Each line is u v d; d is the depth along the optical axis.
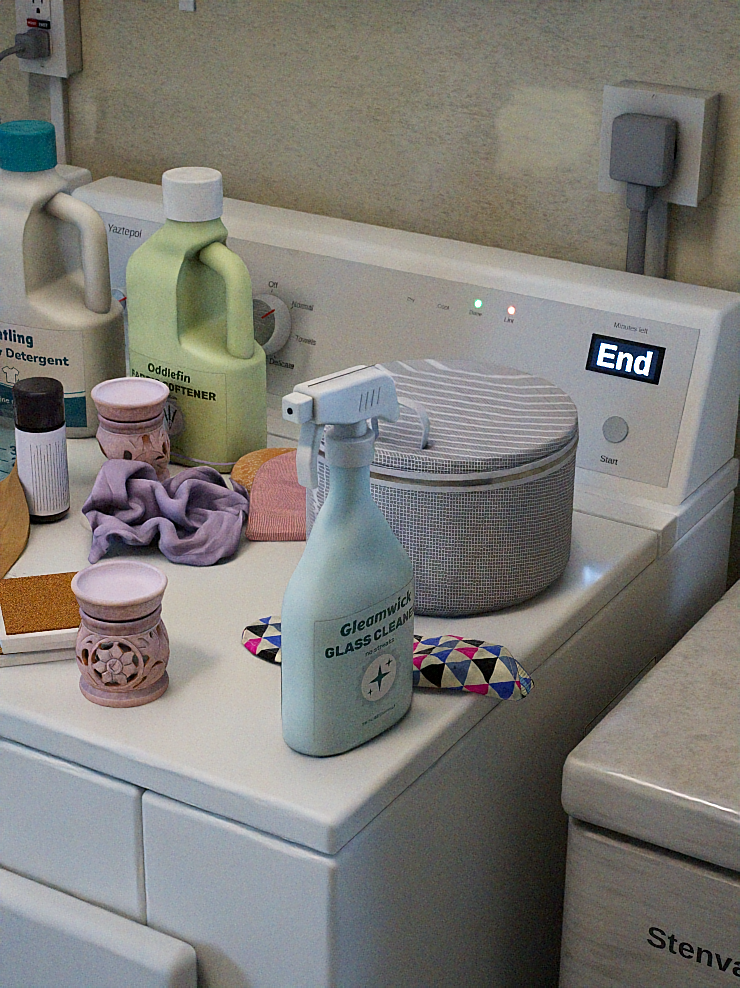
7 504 1.727
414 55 2.044
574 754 1.506
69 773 1.427
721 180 1.917
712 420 1.788
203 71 2.189
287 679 1.362
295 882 1.346
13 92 2.341
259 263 1.972
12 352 1.871
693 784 1.466
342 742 1.378
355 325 1.921
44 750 1.434
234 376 1.781
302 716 1.364
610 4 1.913
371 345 1.912
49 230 1.850
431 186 2.089
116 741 1.398
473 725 1.469
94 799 1.423
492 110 2.020
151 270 1.777
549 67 1.970
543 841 1.647
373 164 2.117
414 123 2.073
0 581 1.553
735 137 1.894
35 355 1.861
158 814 1.393
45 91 2.316
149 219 2.036
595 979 1.565
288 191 2.186
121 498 1.695
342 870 1.333
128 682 1.430
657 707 1.567
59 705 1.441
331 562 1.332
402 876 1.419
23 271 1.831
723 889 1.469
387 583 1.362
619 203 1.982
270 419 1.944
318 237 1.943
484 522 1.531
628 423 1.787
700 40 1.878
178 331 1.785
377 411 1.324
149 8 2.197
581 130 1.975
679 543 1.776
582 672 1.637
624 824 1.491
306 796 1.336
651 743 1.517
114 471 1.703
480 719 1.478
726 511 1.868
